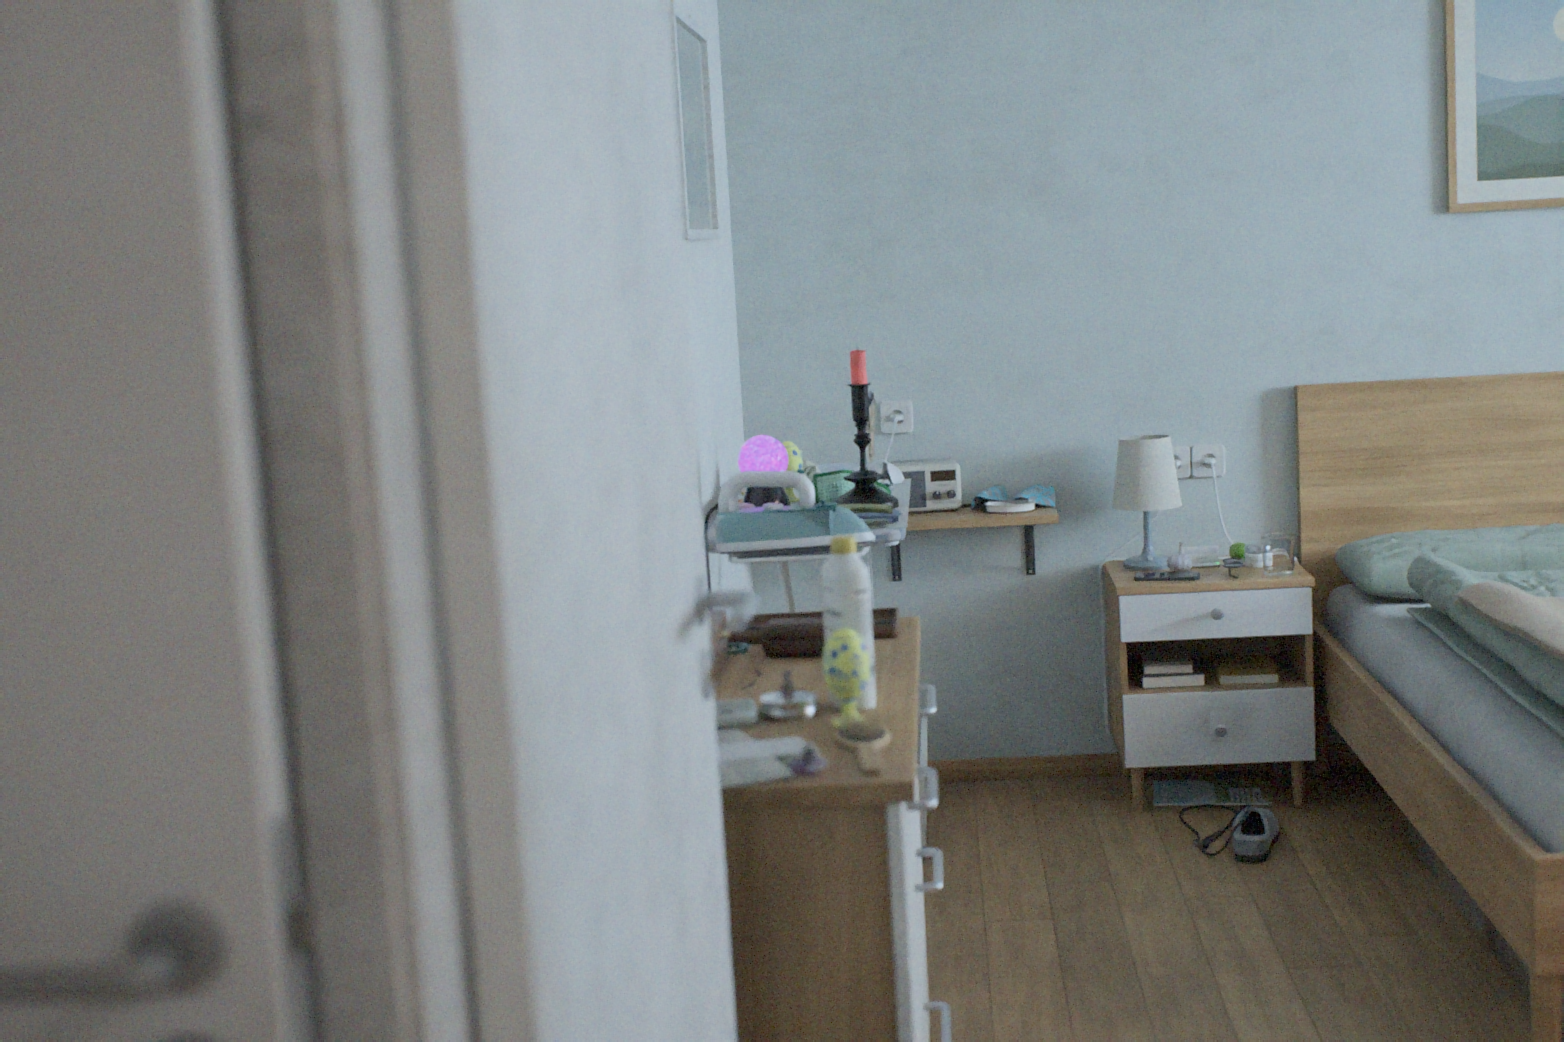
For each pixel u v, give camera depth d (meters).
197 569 1.096
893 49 5.055
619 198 1.773
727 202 5.090
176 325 1.078
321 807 1.224
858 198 5.113
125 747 1.113
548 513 1.452
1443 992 3.700
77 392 1.087
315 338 1.184
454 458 1.304
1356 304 5.070
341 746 1.218
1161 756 4.861
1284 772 5.205
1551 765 3.357
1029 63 5.038
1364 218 5.038
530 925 1.348
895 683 2.825
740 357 5.189
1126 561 5.059
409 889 1.237
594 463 1.619
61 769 1.118
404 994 1.243
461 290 1.288
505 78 1.380
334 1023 1.244
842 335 5.164
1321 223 5.047
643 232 1.884
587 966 1.514
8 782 1.121
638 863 1.729
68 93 1.064
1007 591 5.231
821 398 5.191
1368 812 4.821
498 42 1.365
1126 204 5.072
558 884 1.433
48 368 1.086
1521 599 3.858
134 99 1.062
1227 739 4.845
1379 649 4.510
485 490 1.305
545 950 1.386
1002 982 3.878
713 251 4.708
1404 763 4.052
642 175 1.892
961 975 3.927
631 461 1.776
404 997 1.243
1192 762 4.858
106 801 1.119
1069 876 4.481
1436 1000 3.665
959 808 5.056
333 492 1.196
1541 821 3.298
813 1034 2.381
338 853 1.228
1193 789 5.082
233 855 1.118
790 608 3.961
